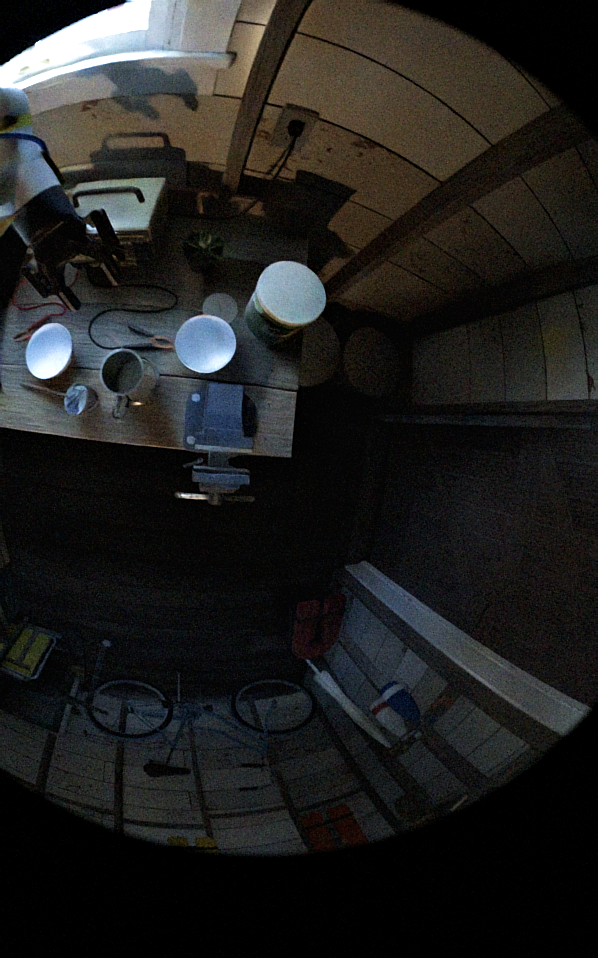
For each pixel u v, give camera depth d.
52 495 1.197
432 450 1.286
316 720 1.225
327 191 0.527
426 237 0.604
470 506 0.990
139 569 1.328
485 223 0.435
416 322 1.202
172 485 1.384
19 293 0.432
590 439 0.440
